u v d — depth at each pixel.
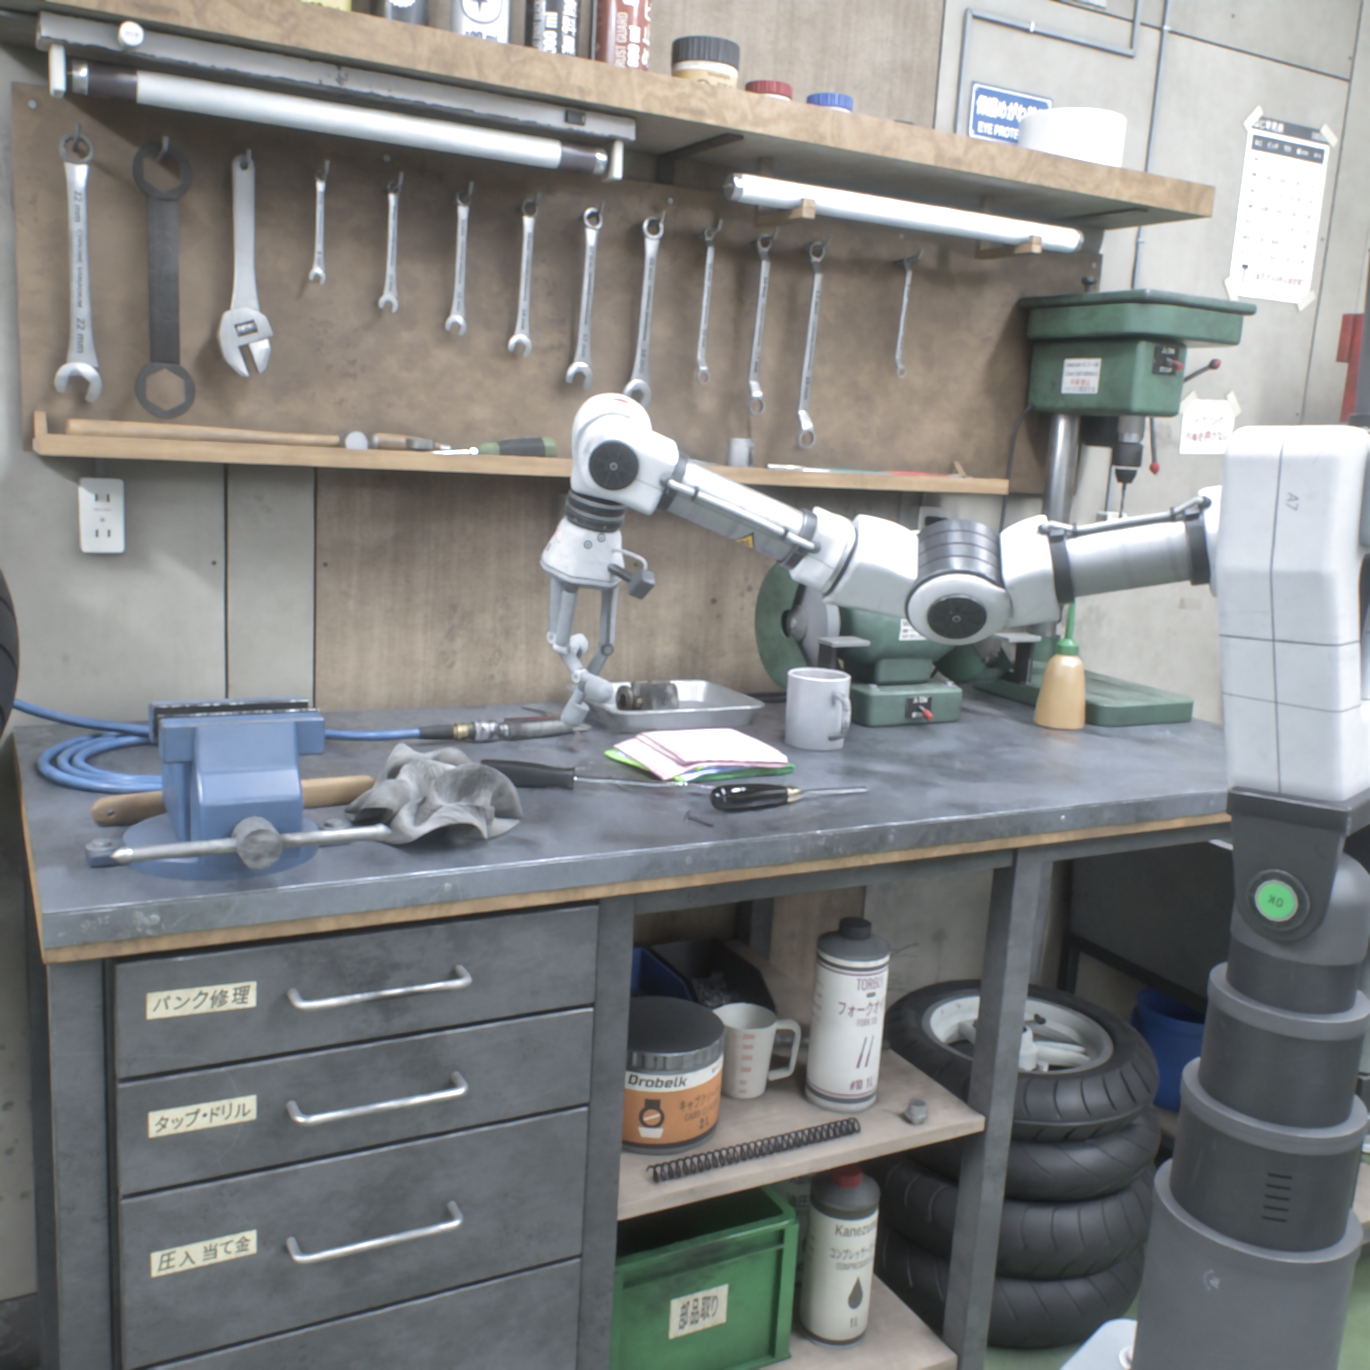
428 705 1.823
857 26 1.926
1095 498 2.318
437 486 1.769
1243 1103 1.074
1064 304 2.036
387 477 1.736
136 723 1.631
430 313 1.697
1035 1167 1.840
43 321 1.497
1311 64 2.357
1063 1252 1.839
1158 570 1.242
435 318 1.701
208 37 1.366
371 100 1.483
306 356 1.637
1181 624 2.480
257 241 1.585
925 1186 1.908
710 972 1.926
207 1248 1.156
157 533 1.618
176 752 1.050
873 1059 1.600
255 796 1.062
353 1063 1.186
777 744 1.733
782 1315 1.628
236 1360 1.189
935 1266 1.907
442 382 1.722
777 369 1.948
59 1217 1.108
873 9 1.933
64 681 1.602
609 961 1.311
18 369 1.515
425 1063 1.219
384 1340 1.256
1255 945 1.066
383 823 1.251
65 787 1.352
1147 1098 1.890
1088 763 1.737
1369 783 1.063
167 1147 1.122
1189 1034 2.286
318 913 1.133
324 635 1.738
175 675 1.661
